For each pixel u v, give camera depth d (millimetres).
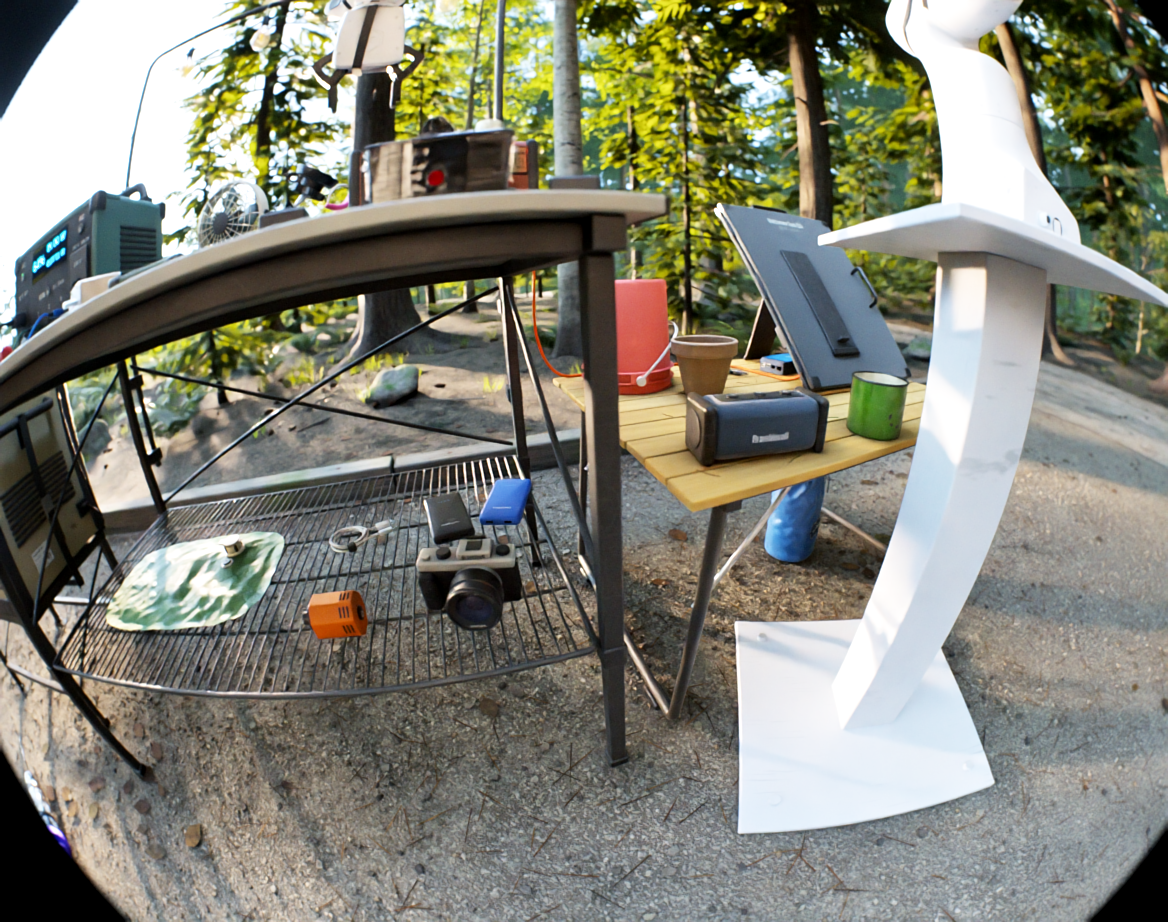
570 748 556
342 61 330
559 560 570
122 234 269
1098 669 365
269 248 185
